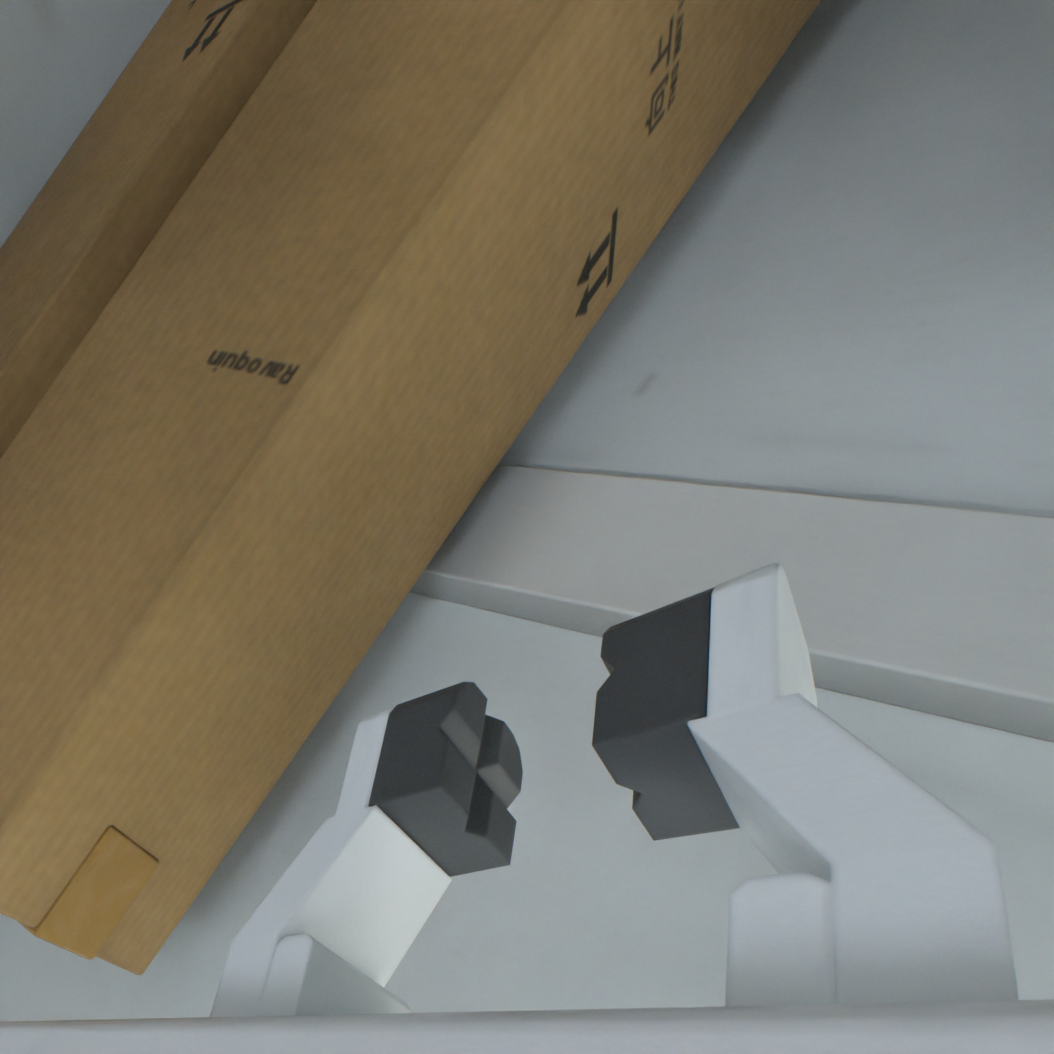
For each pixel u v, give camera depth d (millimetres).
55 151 518
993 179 382
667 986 330
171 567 293
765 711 59
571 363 480
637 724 67
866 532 330
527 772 398
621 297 478
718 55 372
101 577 309
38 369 397
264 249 323
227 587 314
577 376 474
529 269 350
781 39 408
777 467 387
